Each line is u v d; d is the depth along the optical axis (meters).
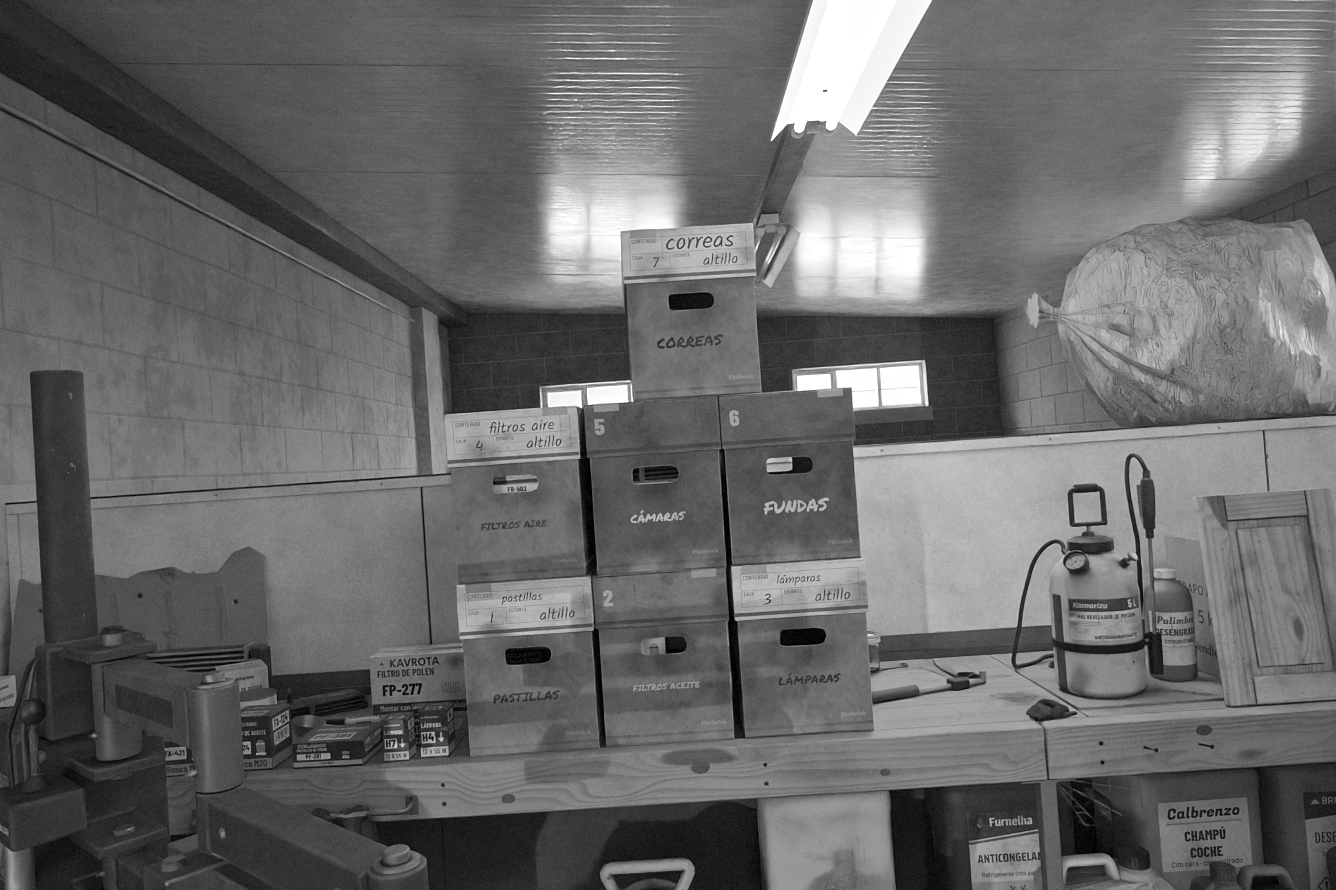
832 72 2.365
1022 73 2.654
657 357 1.765
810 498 1.763
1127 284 2.558
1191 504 2.304
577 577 1.755
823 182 3.717
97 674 1.163
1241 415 2.530
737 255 1.770
